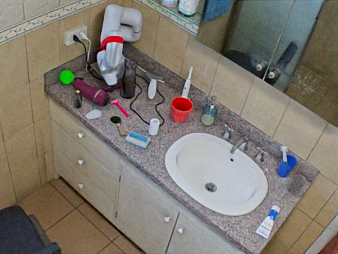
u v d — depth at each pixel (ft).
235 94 6.688
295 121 6.138
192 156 6.838
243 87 6.504
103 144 6.731
